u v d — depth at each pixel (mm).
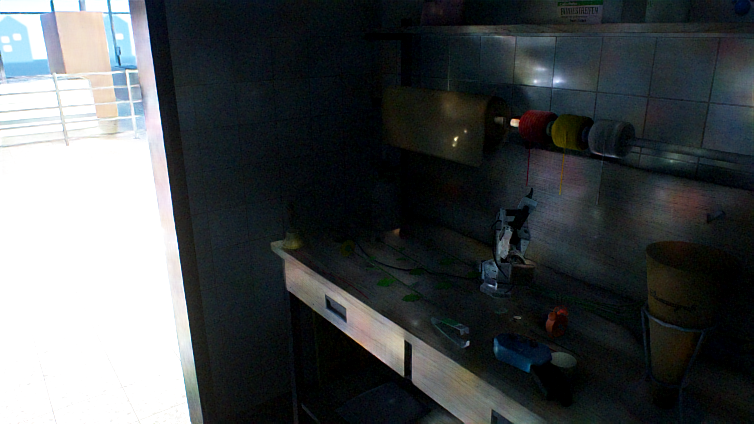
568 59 1568
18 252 4244
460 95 1686
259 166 2048
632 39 1407
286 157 2107
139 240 4471
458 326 1307
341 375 2423
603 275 1564
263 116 2006
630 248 1479
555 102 1633
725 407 1075
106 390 2588
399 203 1996
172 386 2616
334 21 2083
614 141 1294
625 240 1486
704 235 1314
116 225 4826
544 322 1365
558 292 1480
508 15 1705
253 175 2042
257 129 2005
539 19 1618
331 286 1644
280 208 2149
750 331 1272
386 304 1502
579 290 1570
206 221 1976
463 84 1919
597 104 1524
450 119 1698
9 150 8039
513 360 1211
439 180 2050
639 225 1445
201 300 2039
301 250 1878
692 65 1303
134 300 3465
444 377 1315
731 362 1201
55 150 7994
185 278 1978
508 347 1220
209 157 1922
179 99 1809
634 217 1451
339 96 2182
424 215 2163
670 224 1376
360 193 2370
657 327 1007
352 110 2236
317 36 2056
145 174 6564
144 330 3113
